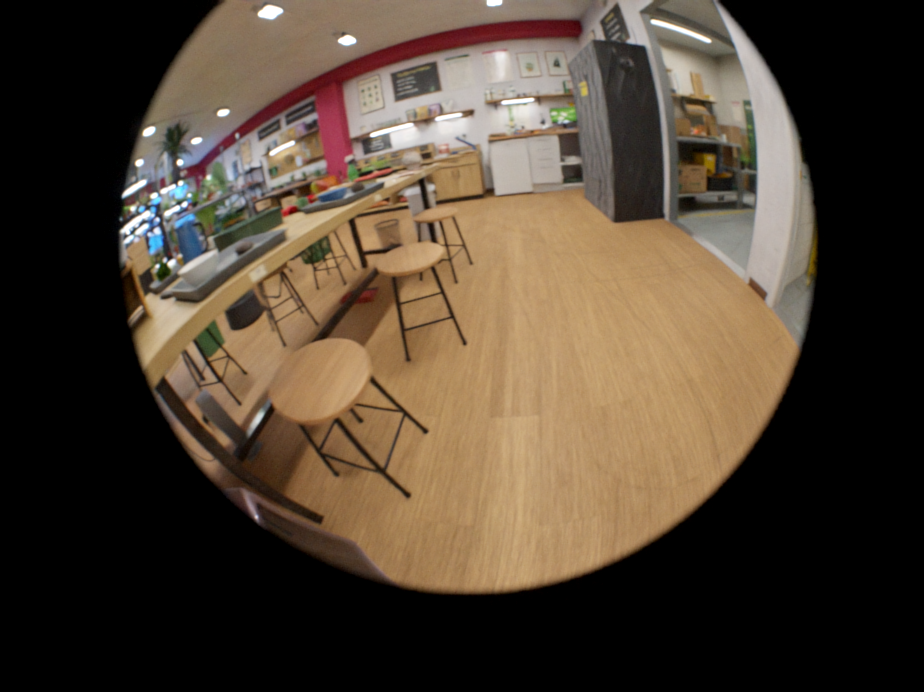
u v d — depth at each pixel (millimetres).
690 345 872
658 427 599
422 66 3932
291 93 3957
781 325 576
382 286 1987
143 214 1046
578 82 2562
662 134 1996
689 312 1063
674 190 2092
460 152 4097
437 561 308
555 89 3848
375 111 4340
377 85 4127
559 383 944
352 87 4183
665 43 2983
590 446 643
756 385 452
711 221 1997
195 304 317
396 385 1065
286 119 4499
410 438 798
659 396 719
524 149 3784
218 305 354
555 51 3555
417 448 754
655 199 2248
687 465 388
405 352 1197
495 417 854
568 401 851
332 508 463
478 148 4390
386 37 3138
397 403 719
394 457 716
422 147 4199
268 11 1154
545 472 598
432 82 4035
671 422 590
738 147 1814
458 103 4155
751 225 1673
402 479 627
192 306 310
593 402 812
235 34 1214
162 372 153
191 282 366
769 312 721
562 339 1179
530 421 808
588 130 2724
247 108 3592
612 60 1815
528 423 801
